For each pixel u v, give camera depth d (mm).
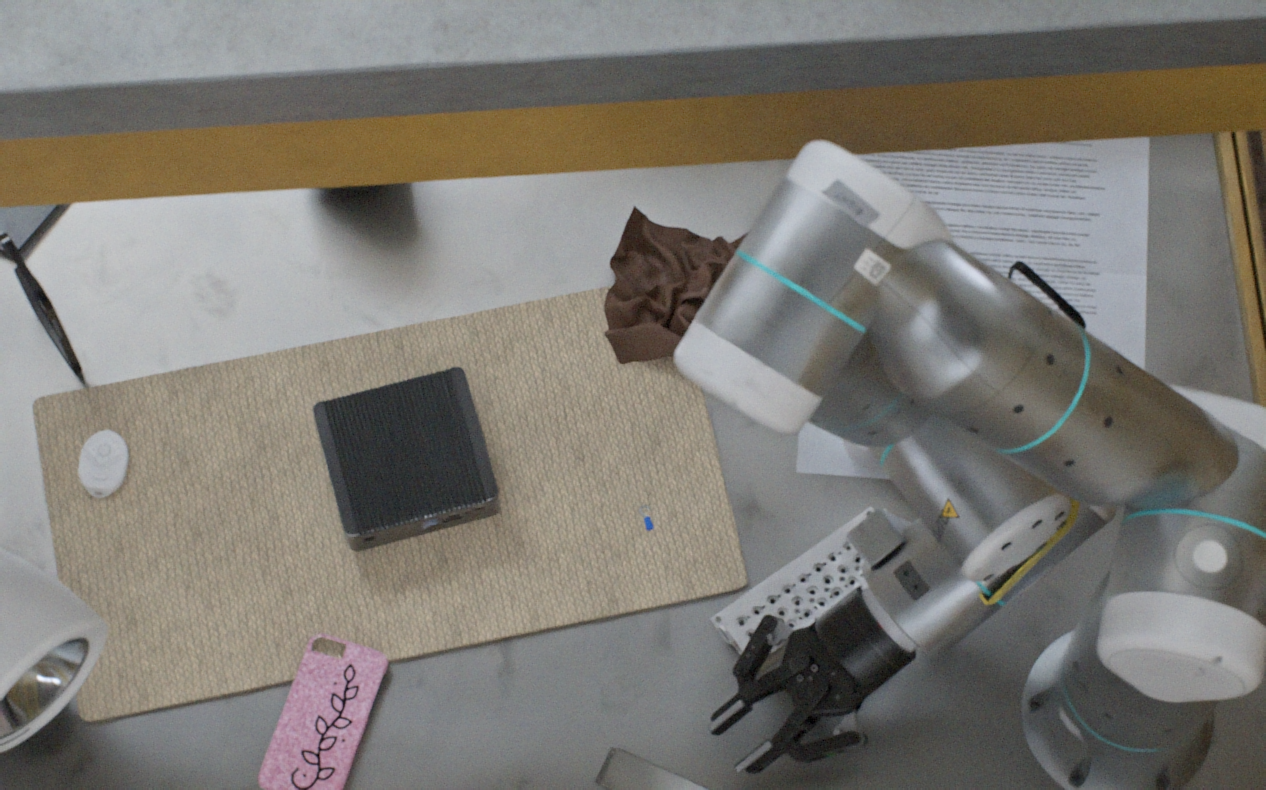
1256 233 2625
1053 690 2423
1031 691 2482
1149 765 2399
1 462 2562
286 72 2034
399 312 2615
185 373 2589
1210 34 2075
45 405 2577
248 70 2034
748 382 1922
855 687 2402
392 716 2484
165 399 2580
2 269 2627
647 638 2510
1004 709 2490
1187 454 2083
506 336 2604
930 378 1975
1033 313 1994
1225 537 2098
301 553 2530
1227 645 2075
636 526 2541
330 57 2038
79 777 2463
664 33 2047
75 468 2556
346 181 2206
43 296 2441
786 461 2568
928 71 2097
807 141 2199
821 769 2470
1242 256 2619
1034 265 2636
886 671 2392
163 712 2484
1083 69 2111
